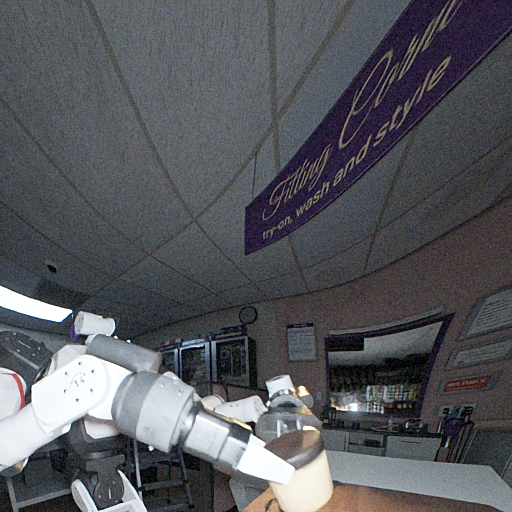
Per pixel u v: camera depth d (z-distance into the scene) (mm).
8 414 377
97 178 1366
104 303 2939
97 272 2150
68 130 1240
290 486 270
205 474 1928
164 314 3665
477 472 808
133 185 1378
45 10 1051
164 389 258
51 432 264
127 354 270
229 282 2531
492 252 1870
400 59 971
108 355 274
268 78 1120
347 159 1039
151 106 1150
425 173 1533
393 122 971
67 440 593
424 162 1484
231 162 1291
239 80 1112
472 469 821
